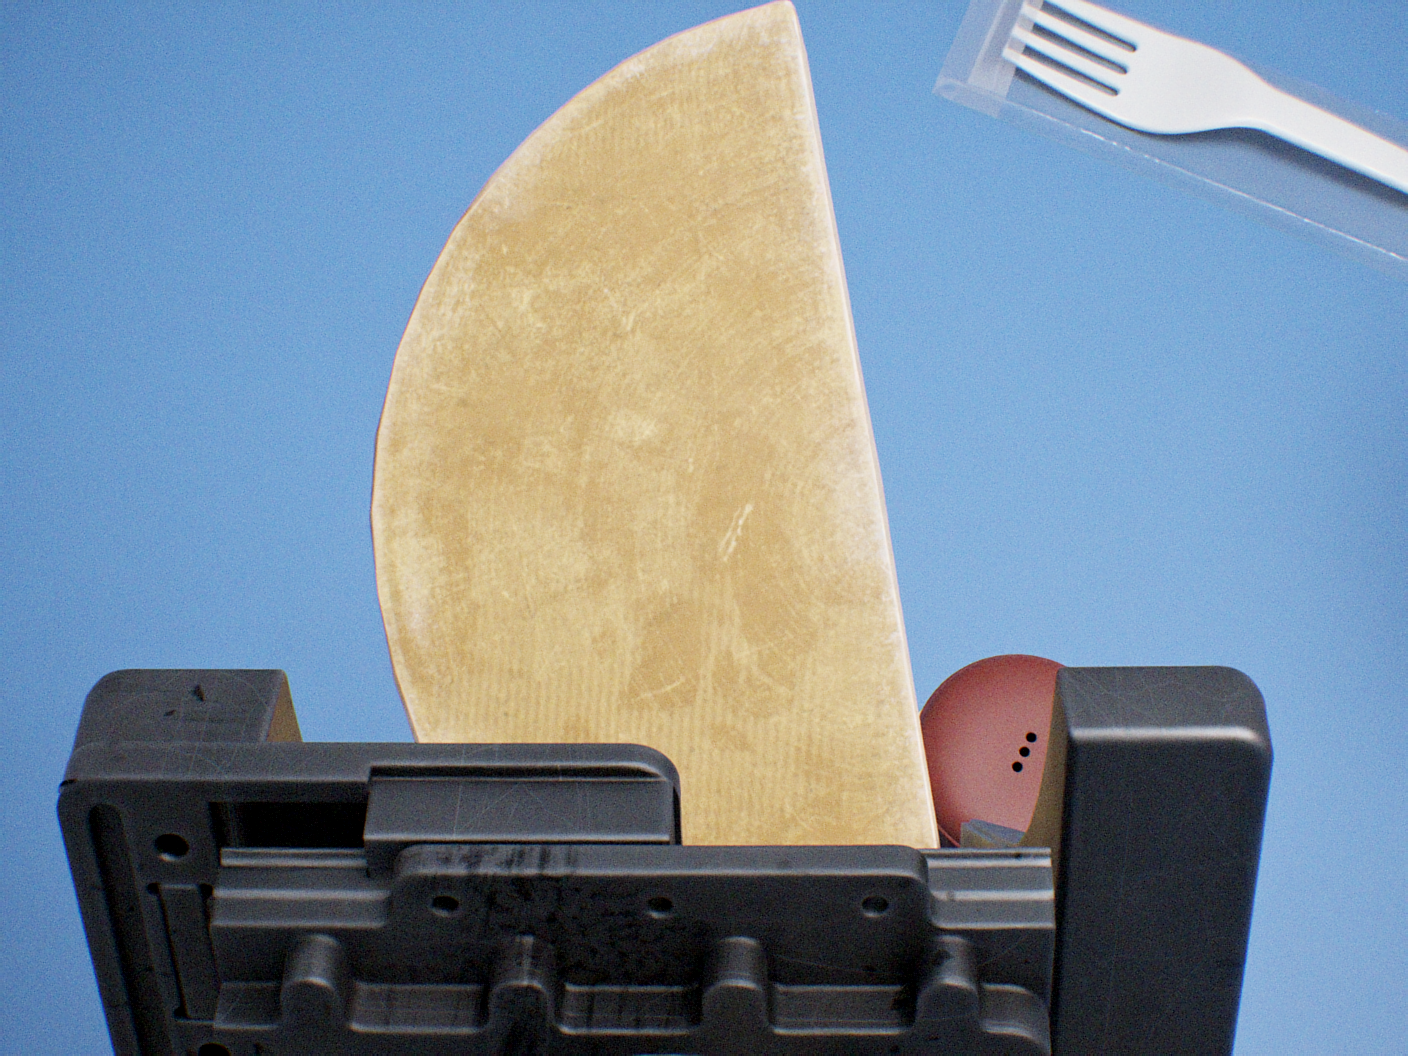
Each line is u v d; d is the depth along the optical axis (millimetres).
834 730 396
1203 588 653
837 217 687
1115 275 684
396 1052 287
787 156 404
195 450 657
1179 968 312
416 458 404
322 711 634
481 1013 287
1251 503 662
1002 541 656
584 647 399
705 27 407
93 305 671
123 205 681
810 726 396
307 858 292
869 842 394
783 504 399
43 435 657
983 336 676
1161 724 293
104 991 309
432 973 288
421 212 683
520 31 704
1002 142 697
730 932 284
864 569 397
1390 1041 613
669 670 398
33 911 614
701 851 281
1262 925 623
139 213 681
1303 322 681
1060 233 688
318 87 696
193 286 674
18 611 640
